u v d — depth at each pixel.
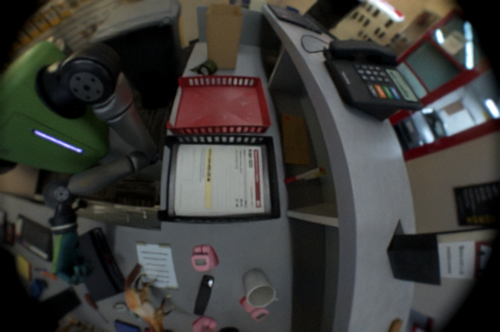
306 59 0.237
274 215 0.360
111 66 0.127
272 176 0.395
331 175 0.399
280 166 0.445
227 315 0.249
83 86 0.103
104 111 0.164
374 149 0.188
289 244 0.365
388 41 1.286
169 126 0.366
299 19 0.362
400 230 0.142
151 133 1.329
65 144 0.134
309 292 0.309
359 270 0.111
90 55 0.086
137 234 0.290
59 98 0.081
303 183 0.440
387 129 0.232
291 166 0.452
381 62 0.173
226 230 0.352
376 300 0.093
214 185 0.377
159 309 0.170
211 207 0.356
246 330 0.231
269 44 0.678
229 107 0.480
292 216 0.361
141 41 0.626
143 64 0.832
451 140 0.606
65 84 0.079
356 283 0.104
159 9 0.533
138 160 0.345
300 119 0.513
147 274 0.252
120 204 1.014
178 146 0.400
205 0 1.326
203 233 0.337
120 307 0.167
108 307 0.156
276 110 0.520
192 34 1.823
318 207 0.354
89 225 0.245
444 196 0.659
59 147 0.125
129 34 0.499
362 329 0.072
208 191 0.368
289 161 0.442
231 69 0.563
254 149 0.434
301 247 0.367
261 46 0.694
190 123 0.432
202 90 0.487
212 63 0.465
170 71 1.055
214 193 0.370
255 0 1.691
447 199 0.609
